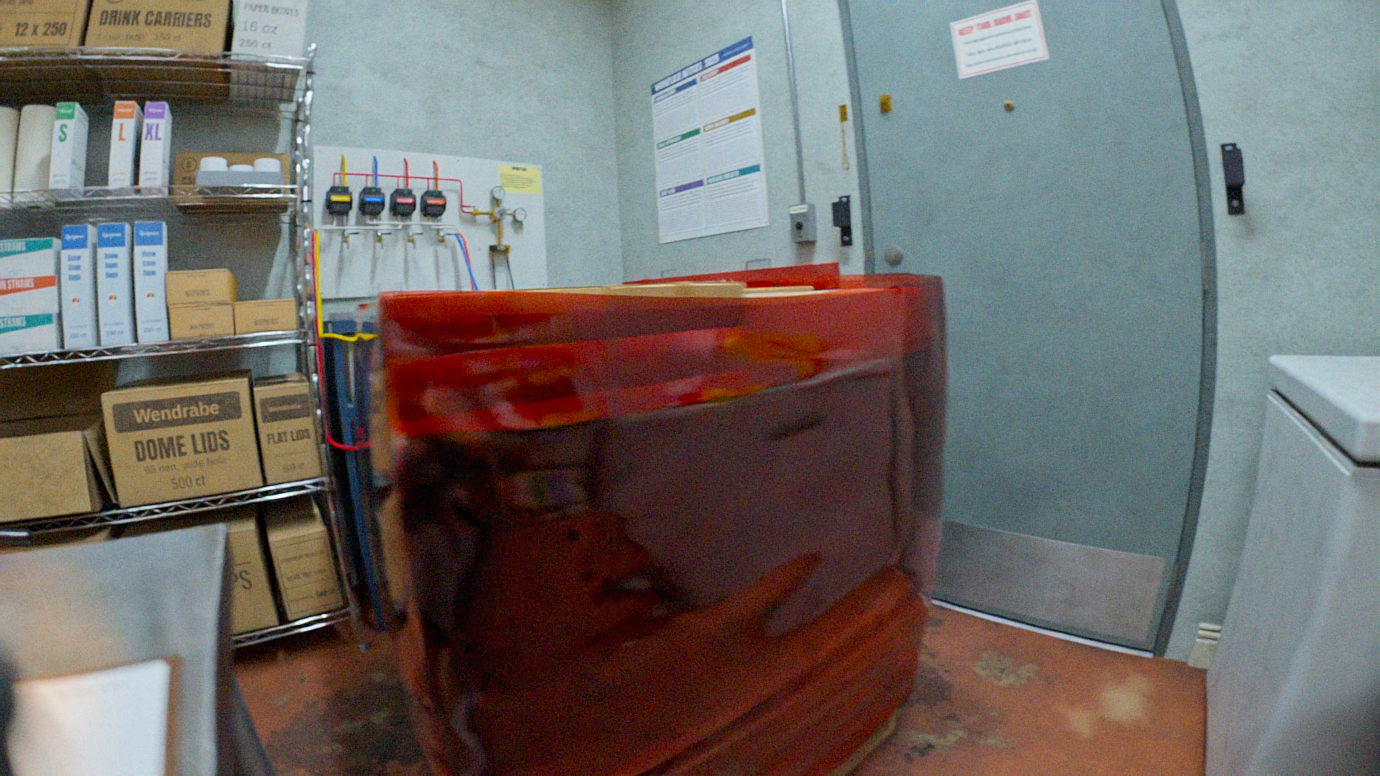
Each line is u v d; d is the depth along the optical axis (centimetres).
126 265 98.1
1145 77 91.4
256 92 136.0
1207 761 52.2
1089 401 110.5
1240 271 79.7
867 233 158.0
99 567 24.7
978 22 122.3
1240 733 43.3
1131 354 101.8
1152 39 87.9
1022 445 124.7
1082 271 110.4
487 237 209.6
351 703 109.3
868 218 157.3
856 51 153.5
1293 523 47.9
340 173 167.3
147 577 25.0
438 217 192.0
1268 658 43.6
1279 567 49.8
